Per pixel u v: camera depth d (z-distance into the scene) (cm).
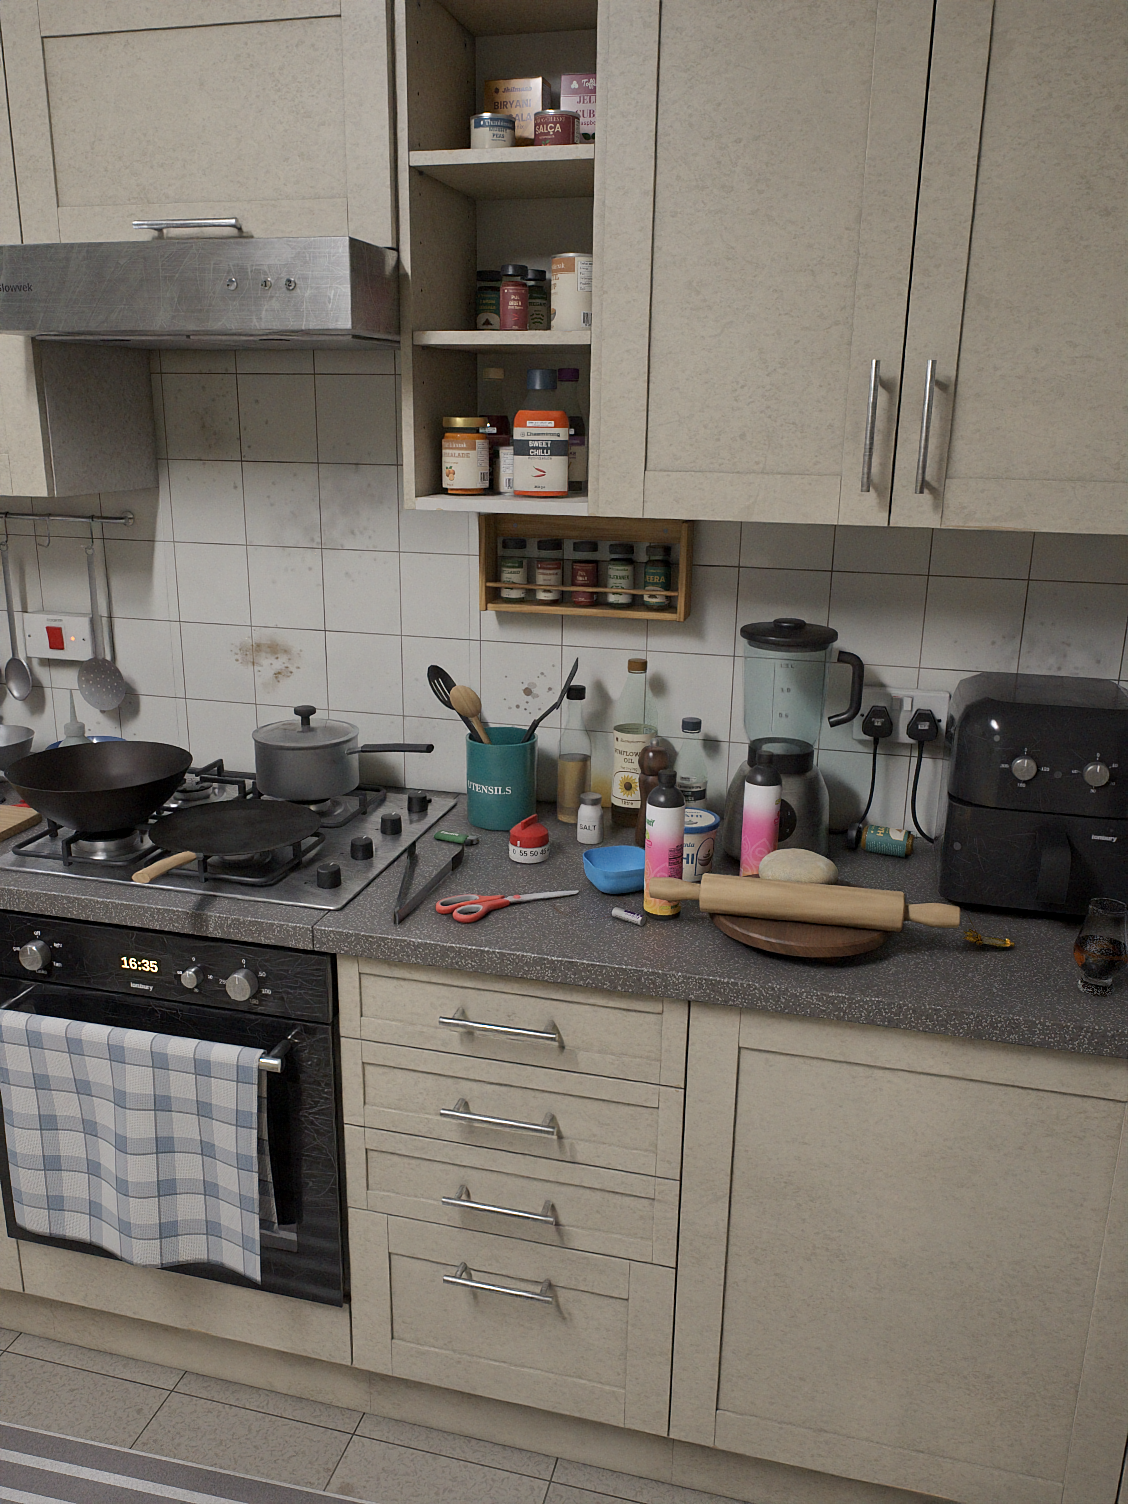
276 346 190.9
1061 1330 154.8
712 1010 154.8
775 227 153.9
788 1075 155.1
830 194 151.3
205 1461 187.8
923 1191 154.6
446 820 206.8
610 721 210.1
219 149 169.8
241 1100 167.6
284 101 165.7
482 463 179.7
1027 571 186.0
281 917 166.8
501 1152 169.1
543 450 176.2
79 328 166.2
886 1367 163.0
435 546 209.8
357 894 175.0
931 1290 158.1
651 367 162.5
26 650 232.2
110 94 171.7
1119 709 159.9
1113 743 157.7
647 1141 163.2
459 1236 175.0
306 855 188.3
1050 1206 150.6
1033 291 148.4
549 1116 164.2
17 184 178.4
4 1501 179.9
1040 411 151.7
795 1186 159.2
